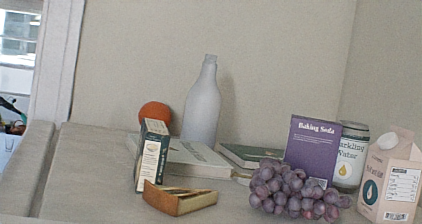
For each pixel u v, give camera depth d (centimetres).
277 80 139.6
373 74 127.9
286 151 94.9
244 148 116.5
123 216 67.6
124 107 133.2
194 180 91.0
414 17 113.3
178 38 133.2
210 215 73.9
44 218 61.9
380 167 82.4
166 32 132.4
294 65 139.9
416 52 111.2
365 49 133.1
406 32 115.8
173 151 99.7
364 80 131.8
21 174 78.5
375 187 82.9
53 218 62.5
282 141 142.3
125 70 131.9
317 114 143.1
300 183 74.4
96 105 131.9
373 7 131.4
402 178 81.3
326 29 140.1
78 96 130.7
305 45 139.6
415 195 82.2
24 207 65.4
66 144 100.8
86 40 129.1
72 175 81.5
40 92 127.5
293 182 74.5
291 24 138.1
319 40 140.1
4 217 55.4
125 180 83.9
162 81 134.1
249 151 114.1
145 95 133.8
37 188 77.5
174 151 99.9
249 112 139.4
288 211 77.4
